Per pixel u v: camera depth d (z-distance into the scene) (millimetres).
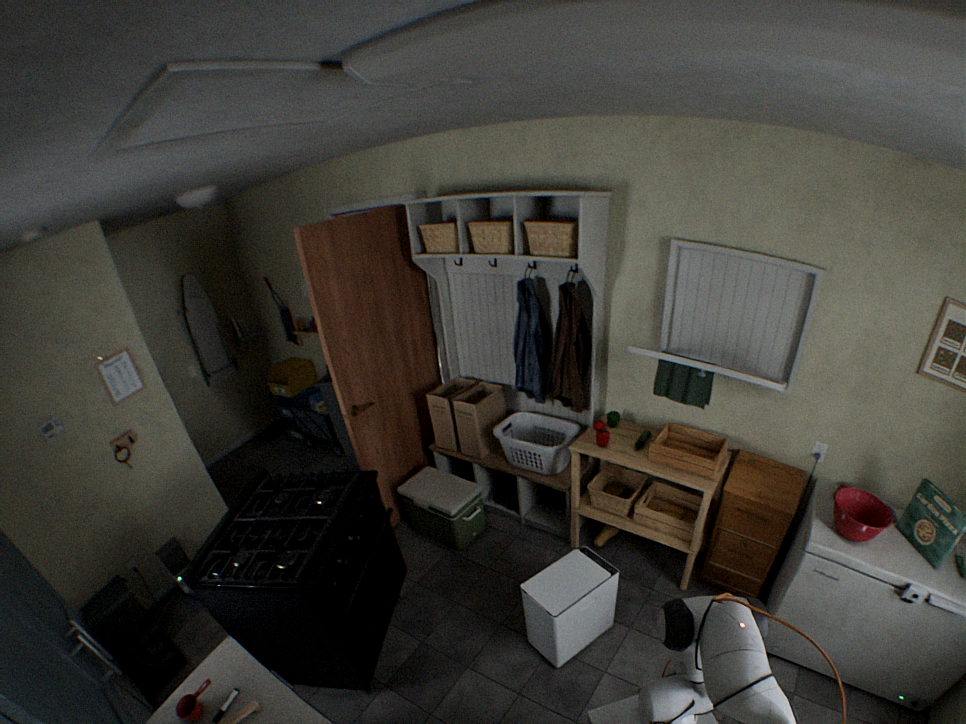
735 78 763
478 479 3069
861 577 1822
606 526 3023
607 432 2376
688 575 2666
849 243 1472
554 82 938
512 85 955
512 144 1736
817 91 725
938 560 1719
